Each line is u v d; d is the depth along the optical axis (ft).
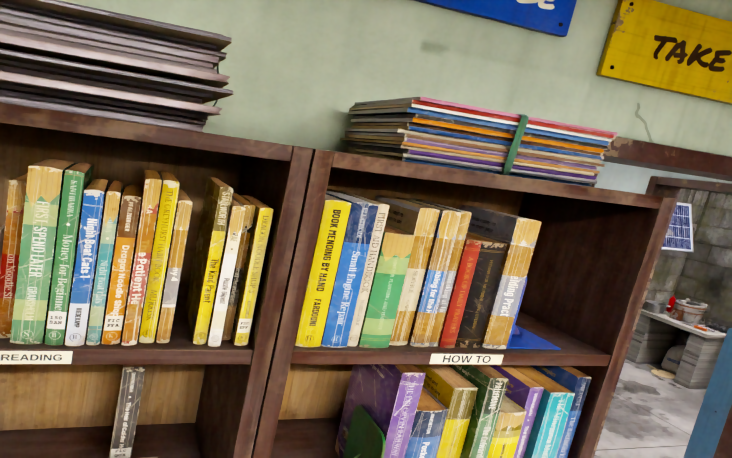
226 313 2.105
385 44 2.901
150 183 1.844
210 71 1.882
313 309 2.146
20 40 1.584
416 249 2.256
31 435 2.746
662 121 3.589
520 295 2.450
